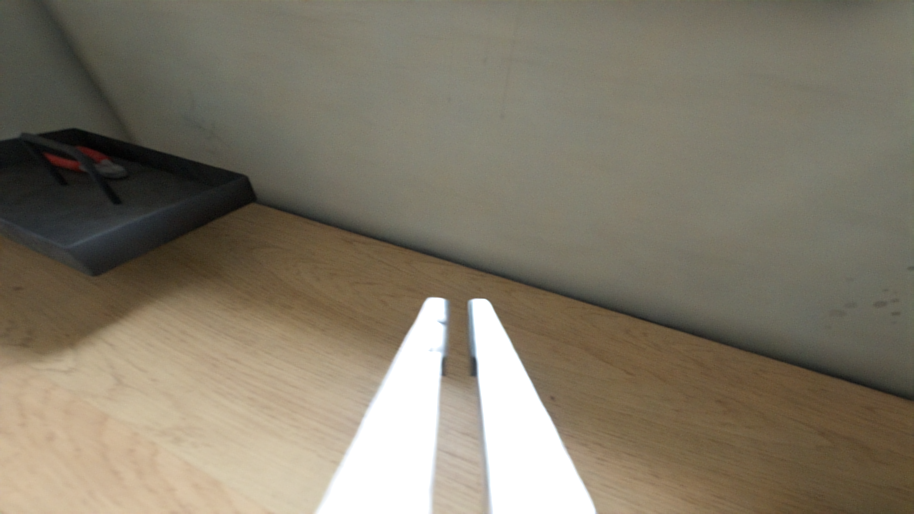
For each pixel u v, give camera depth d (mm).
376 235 528
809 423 317
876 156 248
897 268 291
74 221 340
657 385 337
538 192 374
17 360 288
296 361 318
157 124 551
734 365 370
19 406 257
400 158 414
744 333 395
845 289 319
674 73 262
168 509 215
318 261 450
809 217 291
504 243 442
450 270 463
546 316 406
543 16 269
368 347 341
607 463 269
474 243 462
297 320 361
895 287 301
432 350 80
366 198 482
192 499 221
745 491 261
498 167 372
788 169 275
